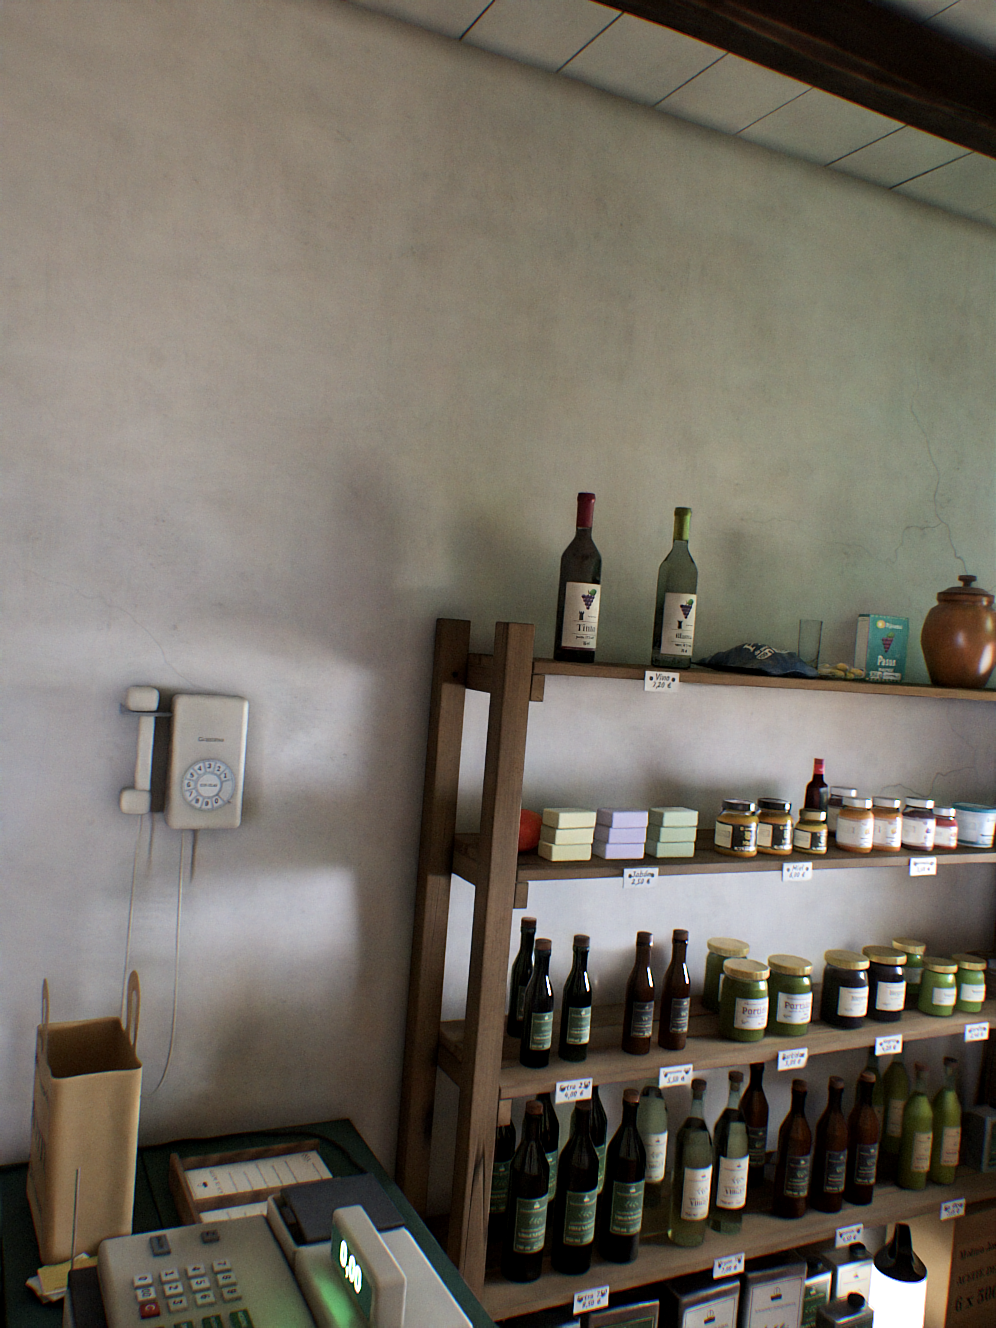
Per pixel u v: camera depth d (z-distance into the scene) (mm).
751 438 2283
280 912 1882
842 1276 2383
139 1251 1237
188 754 1740
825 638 2410
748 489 2288
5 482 1647
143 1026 1788
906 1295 2252
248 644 1830
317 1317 1142
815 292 2336
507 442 2027
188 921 1811
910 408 2483
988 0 1695
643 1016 1916
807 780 2413
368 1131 1983
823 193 2329
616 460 2136
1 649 1658
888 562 2482
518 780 1724
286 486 1844
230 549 1808
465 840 1943
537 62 1989
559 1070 1831
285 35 1797
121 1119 1469
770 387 2297
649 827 1948
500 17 1850
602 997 2198
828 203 2337
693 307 2196
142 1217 1568
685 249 2179
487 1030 1726
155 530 1751
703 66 1958
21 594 1666
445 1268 1502
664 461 2188
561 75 2031
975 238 2544
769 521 2318
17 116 1623
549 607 2088
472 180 1964
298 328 1836
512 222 2004
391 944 1980
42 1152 1476
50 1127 1428
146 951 1783
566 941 2152
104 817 1741
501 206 1992
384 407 1914
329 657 1896
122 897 1761
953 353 2535
